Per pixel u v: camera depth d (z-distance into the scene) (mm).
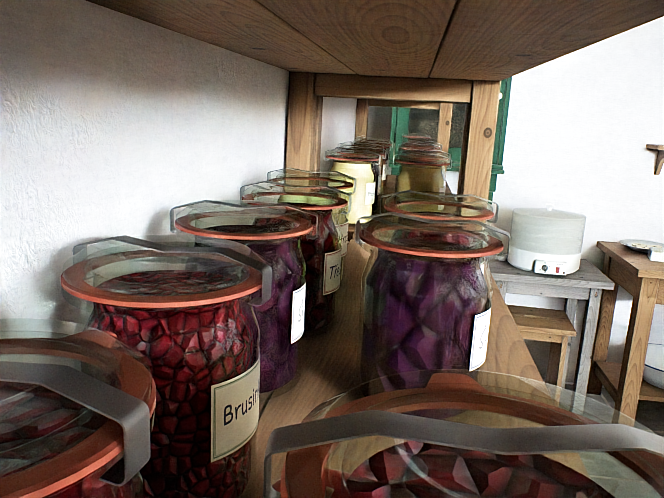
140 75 463
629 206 3009
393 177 2117
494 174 2762
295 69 912
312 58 700
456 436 143
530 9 321
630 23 348
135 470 158
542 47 483
